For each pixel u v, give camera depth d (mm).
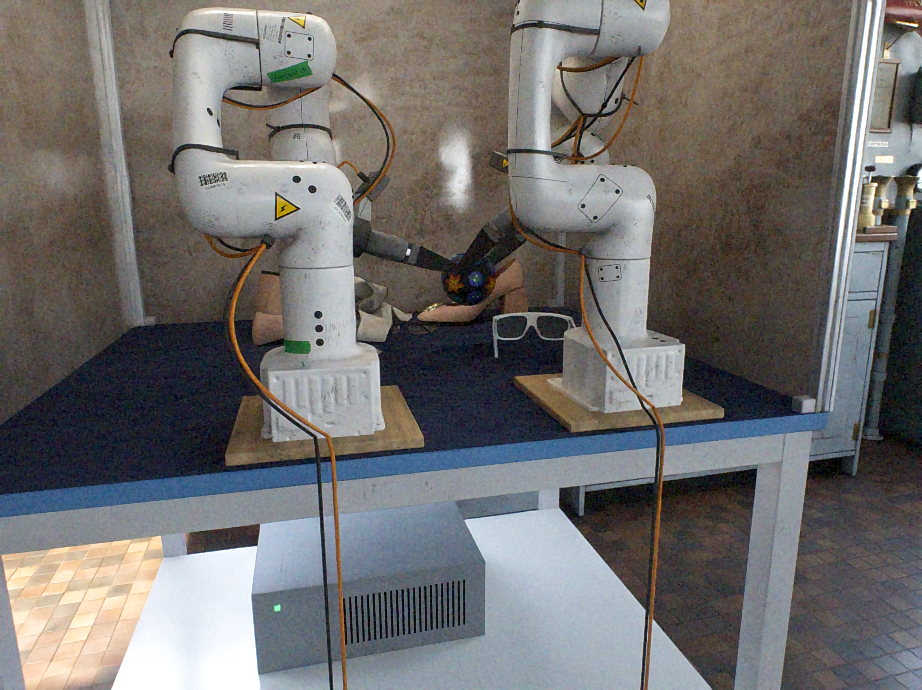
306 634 1057
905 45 2505
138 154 1268
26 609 1593
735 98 899
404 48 1348
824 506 2115
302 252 649
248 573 1340
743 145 888
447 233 1456
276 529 1224
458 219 1455
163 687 1025
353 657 1089
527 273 1525
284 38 692
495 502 1867
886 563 1780
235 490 608
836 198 720
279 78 717
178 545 1404
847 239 721
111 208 1206
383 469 641
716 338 972
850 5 705
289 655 1058
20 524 576
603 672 1054
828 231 728
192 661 1083
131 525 600
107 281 1156
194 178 610
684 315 1051
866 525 1990
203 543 1899
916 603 1603
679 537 1923
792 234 808
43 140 904
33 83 881
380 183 930
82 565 1786
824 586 1675
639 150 1161
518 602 1240
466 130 1417
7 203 782
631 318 754
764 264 861
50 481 583
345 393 647
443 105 1393
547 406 761
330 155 816
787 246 818
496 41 1392
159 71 1246
